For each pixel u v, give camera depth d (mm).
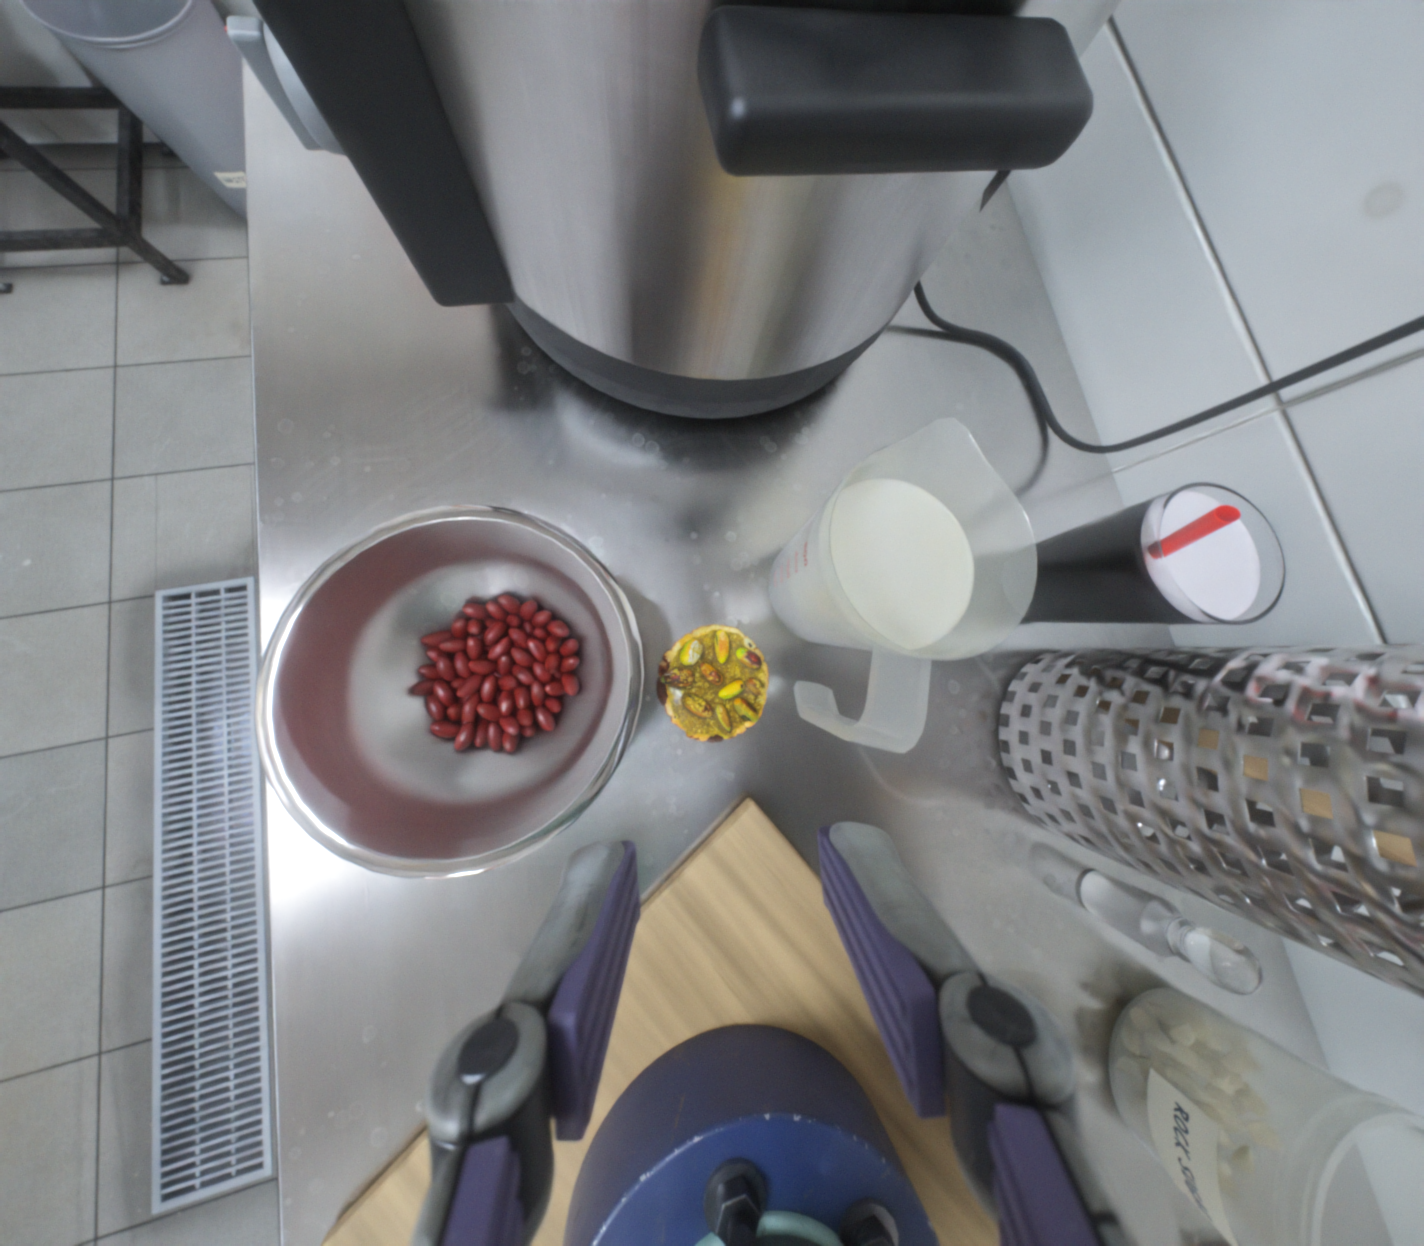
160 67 821
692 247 157
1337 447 227
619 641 209
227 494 1009
